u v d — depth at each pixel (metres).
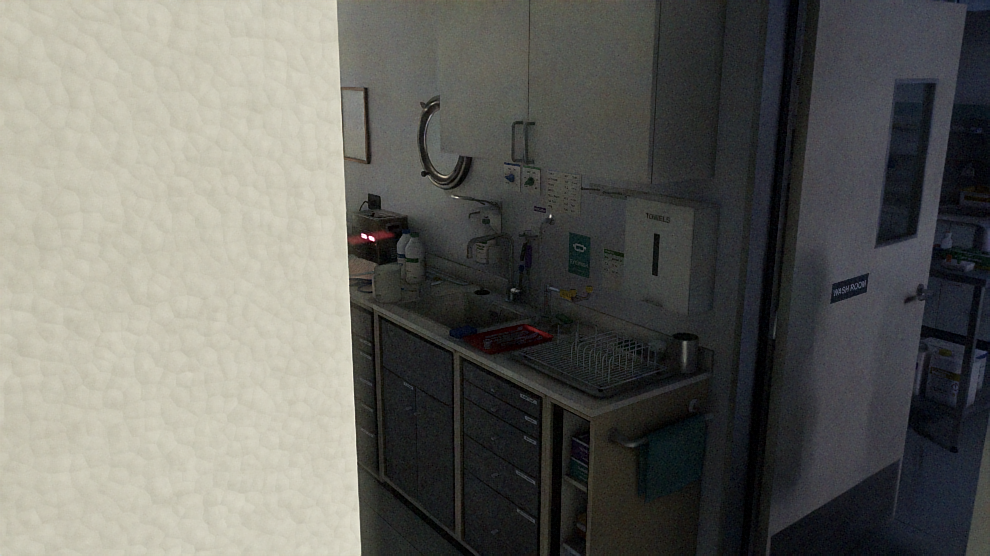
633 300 2.829
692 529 2.693
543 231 3.180
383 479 3.517
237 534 0.255
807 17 2.318
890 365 3.043
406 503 3.463
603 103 2.388
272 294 0.245
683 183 2.570
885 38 2.544
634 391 2.412
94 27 0.202
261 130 0.233
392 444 3.376
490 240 3.391
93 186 0.210
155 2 0.210
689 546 2.703
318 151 0.245
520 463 2.628
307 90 0.239
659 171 2.314
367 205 4.378
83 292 0.213
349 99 4.348
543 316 3.117
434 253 3.880
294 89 0.236
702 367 2.597
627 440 2.294
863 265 2.752
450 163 3.621
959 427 3.917
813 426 2.757
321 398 0.263
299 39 0.234
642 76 2.249
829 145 2.463
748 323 2.471
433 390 3.025
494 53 2.780
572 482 2.498
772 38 2.259
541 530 2.585
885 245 2.820
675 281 2.492
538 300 3.245
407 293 3.455
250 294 0.241
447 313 3.429
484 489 2.831
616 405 2.334
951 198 5.849
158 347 0.228
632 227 2.608
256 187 0.236
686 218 2.420
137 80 0.211
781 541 2.775
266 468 0.256
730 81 2.370
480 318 3.394
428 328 2.992
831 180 2.511
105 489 0.227
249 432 0.250
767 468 2.667
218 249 0.233
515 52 2.687
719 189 2.459
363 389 3.509
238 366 0.244
